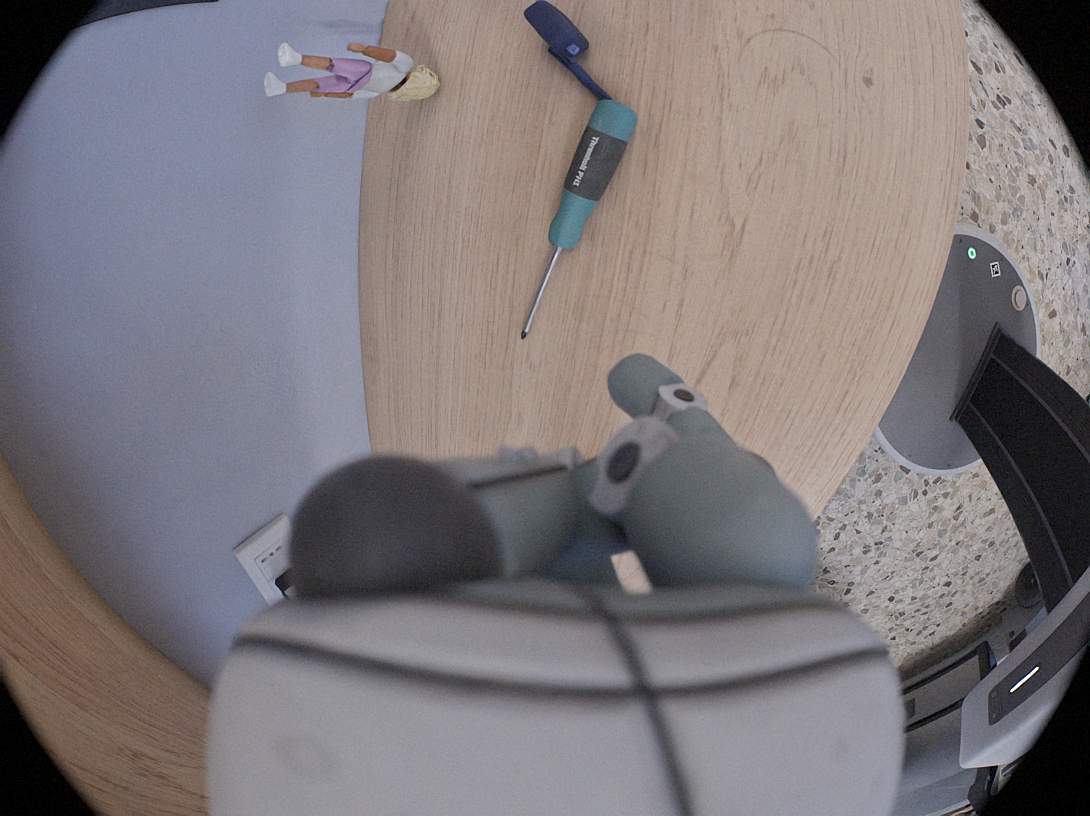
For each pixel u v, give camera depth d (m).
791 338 0.202
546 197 0.239
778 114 0.147
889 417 0.557
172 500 0.240
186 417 0.240
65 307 0.111
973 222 0.414
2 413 0.068
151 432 0.210
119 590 0.183
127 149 0.108
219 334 0.248
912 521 0.772
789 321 0.199
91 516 0.158
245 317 0.266
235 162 0.193
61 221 0.083
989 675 0.092
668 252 0.219
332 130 0.252
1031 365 0.242
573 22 0.168
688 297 0.225
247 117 0.179
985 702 0.078
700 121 0.172
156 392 0.207
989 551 0.600
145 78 0.085
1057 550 0.112
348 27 0.194
